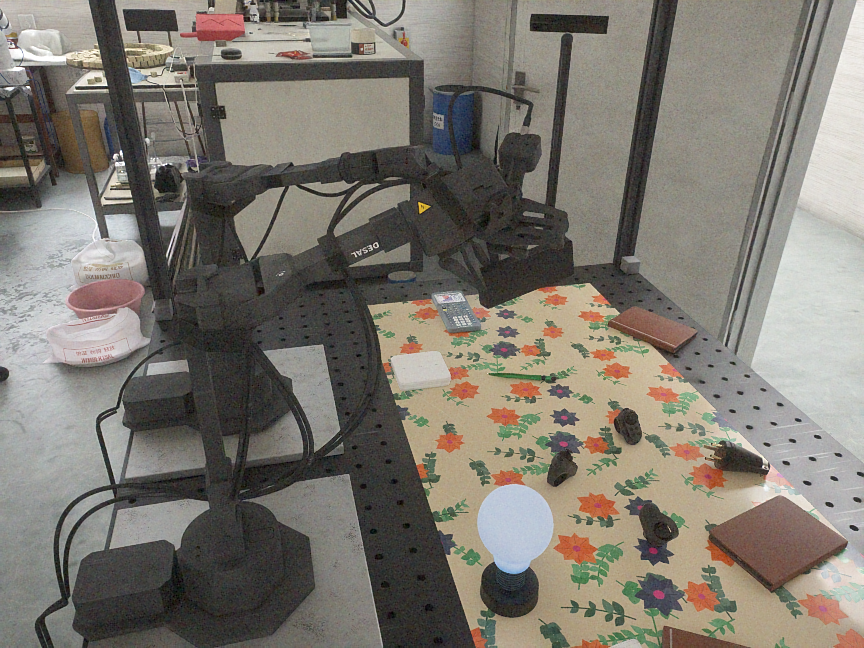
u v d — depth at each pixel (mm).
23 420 2542
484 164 788
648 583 990
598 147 2745
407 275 3296
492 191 774
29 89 4020
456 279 1845
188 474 1166
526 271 1043
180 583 948
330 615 917
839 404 2688
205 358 774
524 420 1313
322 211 3059
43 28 4867
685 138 2538
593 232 2901
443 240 767
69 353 2779
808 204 4504
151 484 856
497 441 1258
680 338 1559
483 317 1663
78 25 4905
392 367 1448
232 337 734
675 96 2502
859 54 4032
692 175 2574
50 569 1961
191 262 2974
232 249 3038
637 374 1456
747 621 940
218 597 890
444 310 1659
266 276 756
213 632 884
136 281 3386
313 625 903
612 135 2693
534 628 924
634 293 1785
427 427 1291
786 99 2315
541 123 2848
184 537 922
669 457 1227
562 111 1650
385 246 770
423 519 1091
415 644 902
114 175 4025
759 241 2591
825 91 2356
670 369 1474
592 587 982
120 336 2837
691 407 1357
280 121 2837
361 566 986
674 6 1605
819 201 4415
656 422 1314
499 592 939
